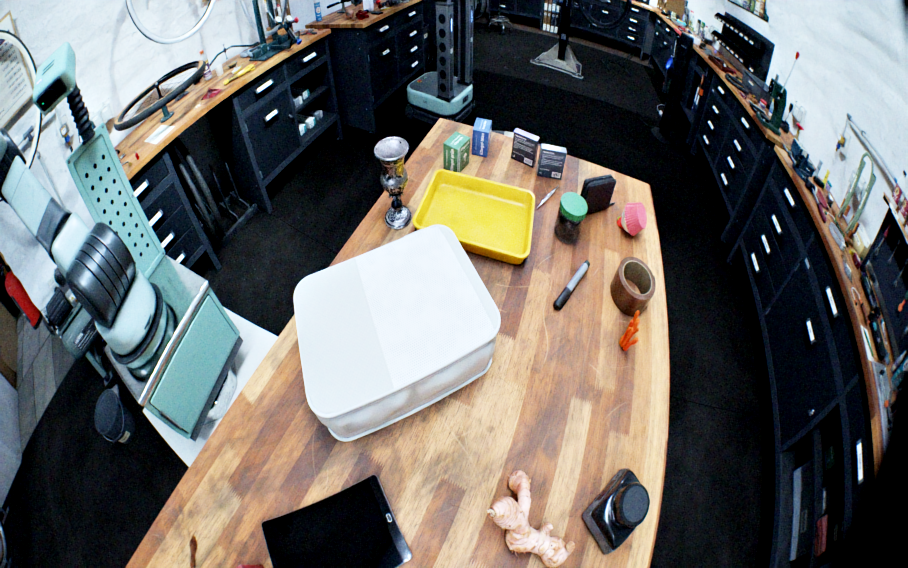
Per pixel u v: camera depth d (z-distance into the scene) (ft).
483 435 1.296
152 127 4.490
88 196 1.098
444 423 1.359
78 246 0.936
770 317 2.508
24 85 1.741
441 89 8.068
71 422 2.518
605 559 0.735
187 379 1.406
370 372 1.216
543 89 10.530
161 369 1.211
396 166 2.039
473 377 1.499
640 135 8.251
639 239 2.010
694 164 7.093
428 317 1.376
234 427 1.302
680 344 3.709
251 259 5.874
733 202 4.591
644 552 0.675
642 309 1.548
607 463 1.061
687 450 2.517
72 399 2.867
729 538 1.184
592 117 9.046
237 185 7.220
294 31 7.066
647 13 12.388
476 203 2.429
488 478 1.147
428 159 2.892
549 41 14.971
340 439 1.302
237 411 1.369
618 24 8.742
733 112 4.806
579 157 7.572
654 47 12.363
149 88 4.722
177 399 1.303
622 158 7.457
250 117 5.748
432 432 1.332
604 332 1.566
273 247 6.088
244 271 5.654
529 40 14.961
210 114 6.180
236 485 1.081
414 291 1.475
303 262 5.786
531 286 1.871
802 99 2.796
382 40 8.157
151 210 3.988
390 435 1.331
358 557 0.898
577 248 2.036
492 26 16.960
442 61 7.618
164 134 4.109
